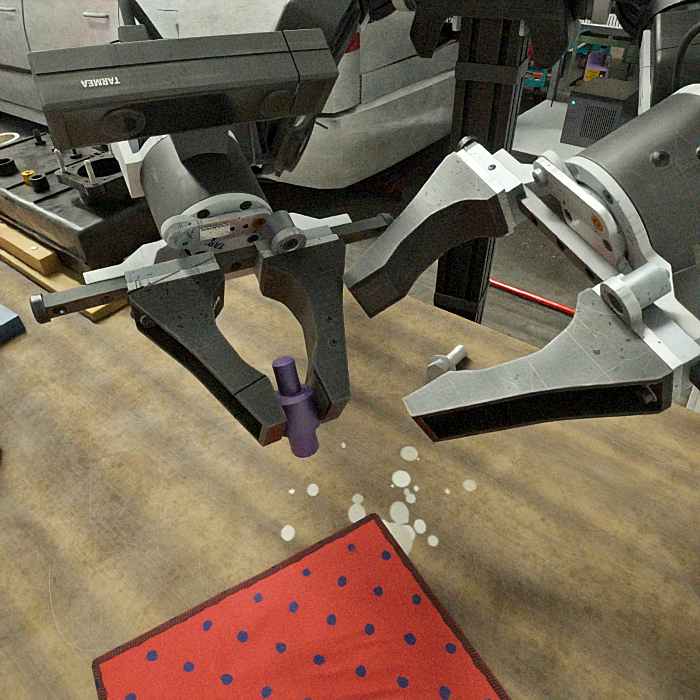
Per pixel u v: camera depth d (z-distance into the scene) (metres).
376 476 0.378
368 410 0.427
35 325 0.527
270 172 0.443
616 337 0.165
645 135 0.182
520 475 0.375
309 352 0.244
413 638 0.291
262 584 0.317
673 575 0.314
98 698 0.270
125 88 0.193
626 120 2.584
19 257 0.605
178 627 0.299
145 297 0.216
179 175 0.236
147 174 0.248
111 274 0.226
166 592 0.316
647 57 0.401
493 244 0.673
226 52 0.211
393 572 0.321
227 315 0.531
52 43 2.656
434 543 0.337
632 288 0.160
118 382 0.460
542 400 0.190
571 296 2.034
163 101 0.202
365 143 2.103
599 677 0.273
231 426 0.418
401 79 2.191
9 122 4.067
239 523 0.352
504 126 0.532
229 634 0.295
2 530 0.349
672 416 0.413
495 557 0.328
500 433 0.405
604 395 0.180
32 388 0.456
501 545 0.334
